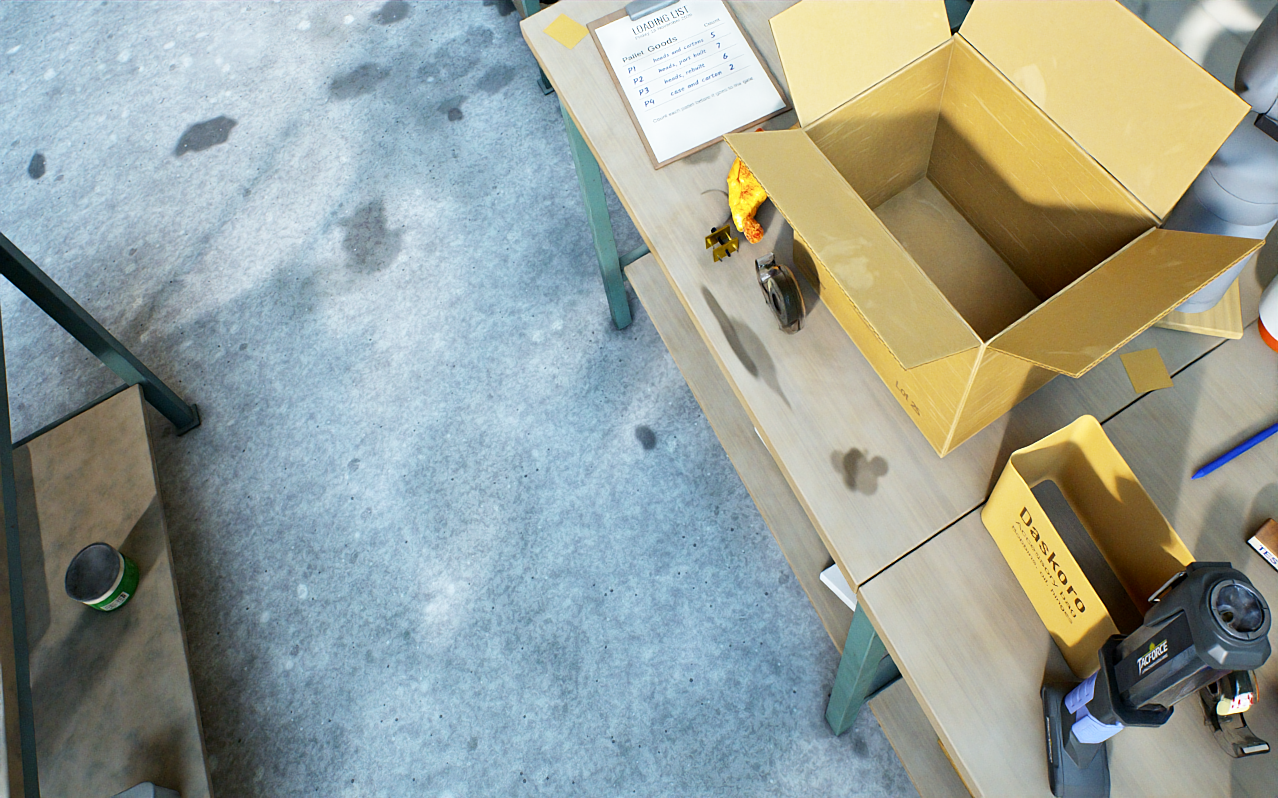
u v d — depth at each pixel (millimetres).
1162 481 918
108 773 1511
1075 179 891
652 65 1307
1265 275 1016
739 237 1142
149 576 1680
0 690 1066
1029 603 878
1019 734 823
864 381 1019
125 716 1555
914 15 947
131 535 1727
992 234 1063
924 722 1378
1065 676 841
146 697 1567
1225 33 1061
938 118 1061
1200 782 785
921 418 962
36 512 1782
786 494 1587
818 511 952
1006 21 914
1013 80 918
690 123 1242
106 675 1596
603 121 1273
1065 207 923
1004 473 833
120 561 1634
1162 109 799
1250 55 759
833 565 1484
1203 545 882
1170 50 785
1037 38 888
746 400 1029
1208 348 982
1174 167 798
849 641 1168
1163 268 752
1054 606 831
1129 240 859
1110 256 811
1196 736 803
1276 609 845
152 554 1701
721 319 1085
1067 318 758
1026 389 957
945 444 936
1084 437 850
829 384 1023
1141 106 814
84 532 1745
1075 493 900
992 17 926
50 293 1657
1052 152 904
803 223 810
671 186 1198
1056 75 878
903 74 960
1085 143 864
